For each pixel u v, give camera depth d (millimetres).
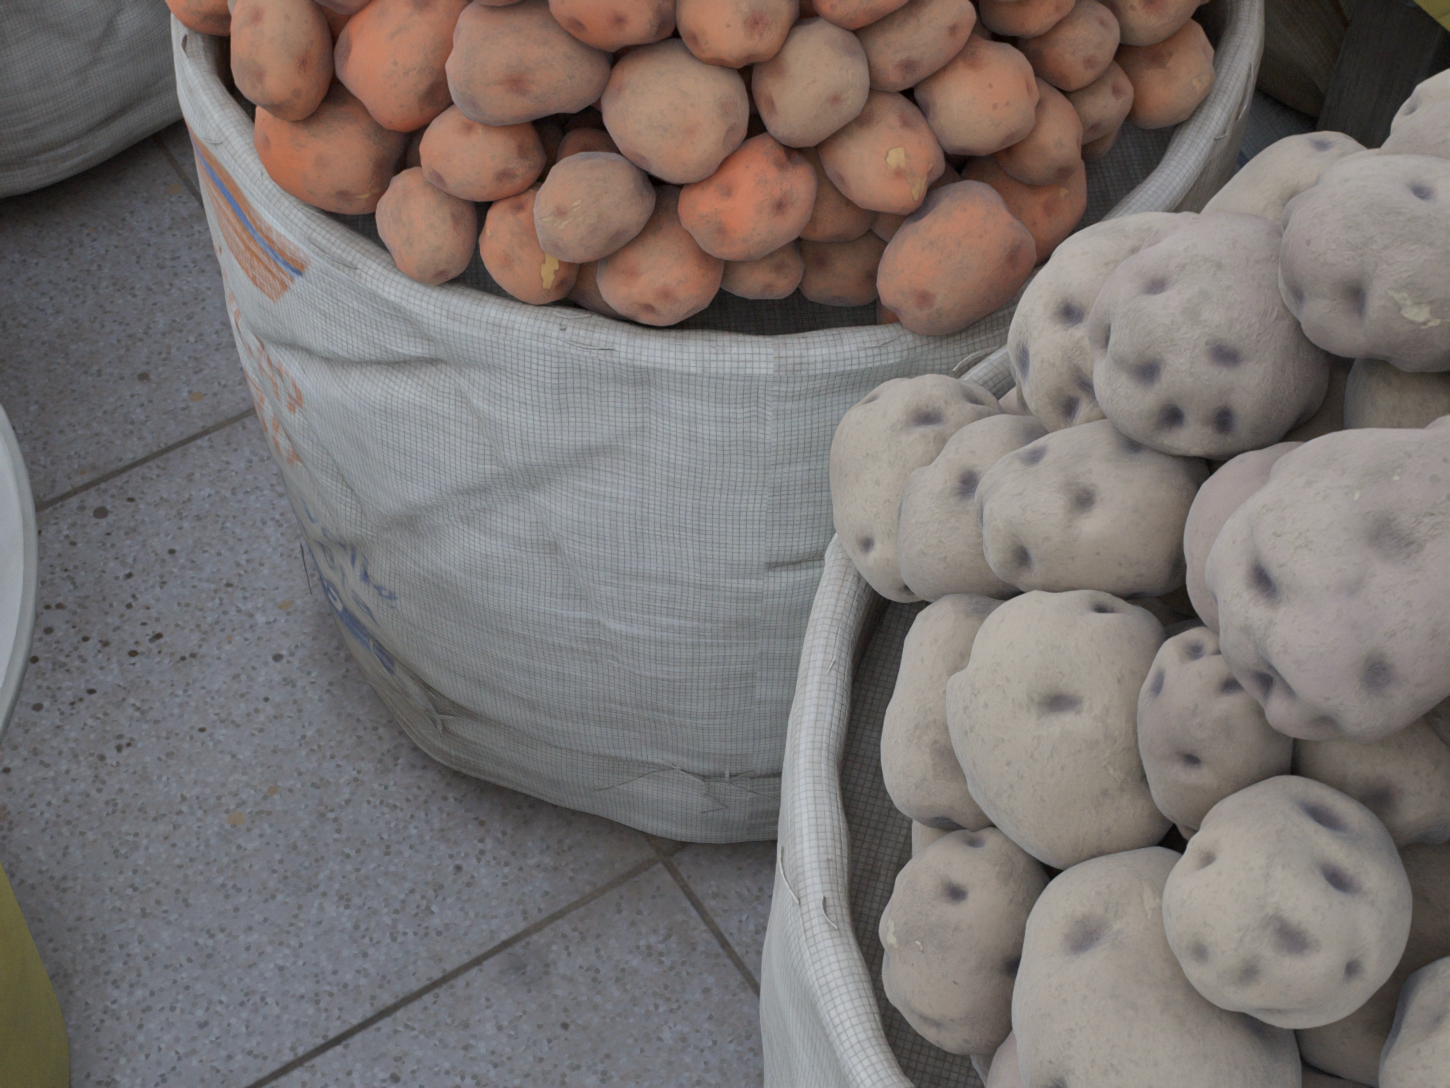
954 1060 701
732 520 904
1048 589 607
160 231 1455
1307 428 606
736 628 970
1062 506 595
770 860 1188
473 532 959
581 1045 1124
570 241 798
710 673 1004
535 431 879
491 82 777
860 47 781
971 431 662
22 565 780
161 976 1144
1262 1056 533
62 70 1369
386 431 926
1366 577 490
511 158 806
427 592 1020
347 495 1008
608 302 828
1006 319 845
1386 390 579
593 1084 1112
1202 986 525
